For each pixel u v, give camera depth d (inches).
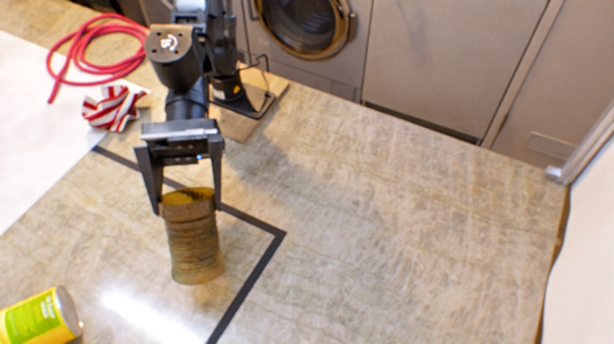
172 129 23.34
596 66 57.84
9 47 40.81
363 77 79.30
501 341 25.05
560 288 24.78
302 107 36.04
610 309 18.74
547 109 65.56
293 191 31.18
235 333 25.42
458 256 28.13
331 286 27.02
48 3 44.94
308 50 77.83
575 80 60.45
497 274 27.40
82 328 25.69
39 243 28.95
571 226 28.53
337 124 34.90
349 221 29.70
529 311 26.04
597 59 57.14
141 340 25.25
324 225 29.54
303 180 31.73
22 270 27.85
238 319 25.89
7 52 40.39
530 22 57.41
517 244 28.60
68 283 27.31
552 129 67.67
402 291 26.80
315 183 31.57
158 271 27.71
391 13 65.47
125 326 25.72
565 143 68.25
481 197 30.74
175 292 26.90
